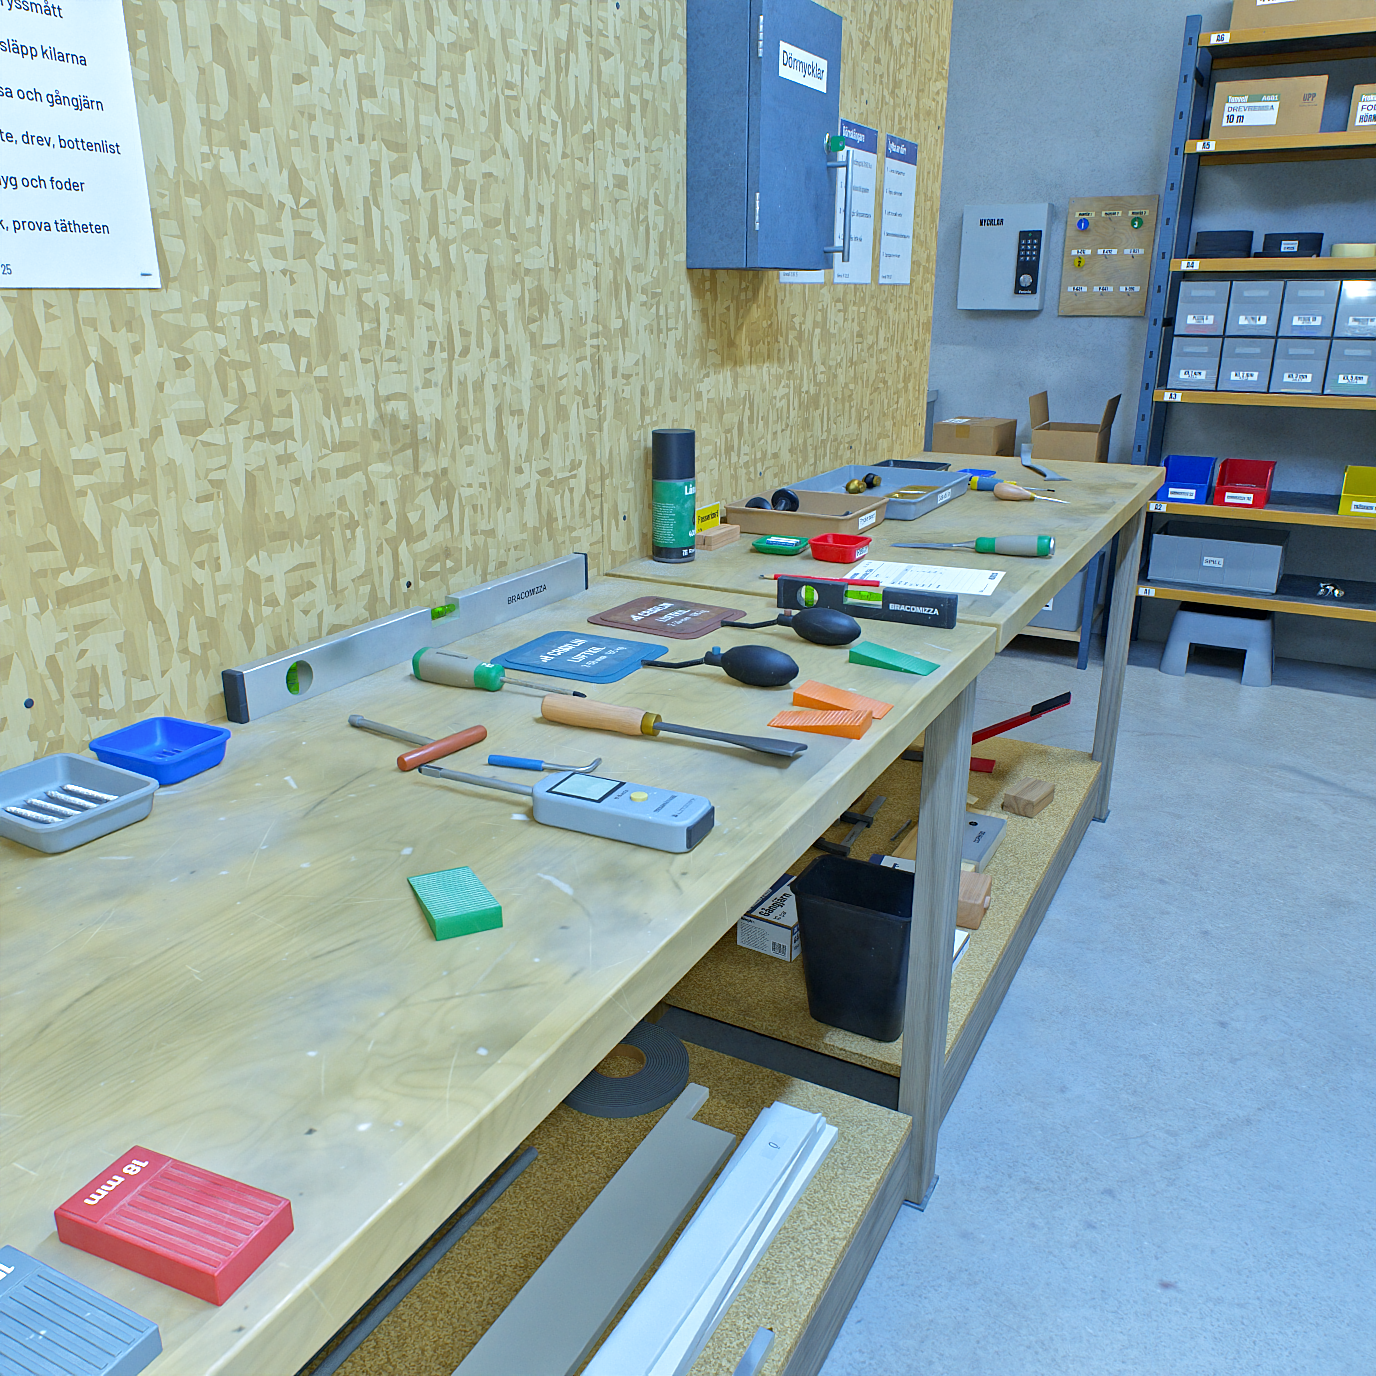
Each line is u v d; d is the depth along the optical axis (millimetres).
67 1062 620
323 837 874
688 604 1504
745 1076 1733
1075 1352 1468
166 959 715
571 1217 1470
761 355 2048
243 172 1051
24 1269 470
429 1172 547
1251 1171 1769
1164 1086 1957
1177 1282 1571
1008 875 2327
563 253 1493
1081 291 4202
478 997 676
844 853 2396
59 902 782
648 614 1458
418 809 921
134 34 940
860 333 2449
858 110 2257
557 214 1469
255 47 1042
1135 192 4045
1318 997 2203
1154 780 3178
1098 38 3967
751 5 1614
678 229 1734
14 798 925
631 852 851
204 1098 592
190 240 1015
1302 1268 1593
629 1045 1772
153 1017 658
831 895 1897
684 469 1704
